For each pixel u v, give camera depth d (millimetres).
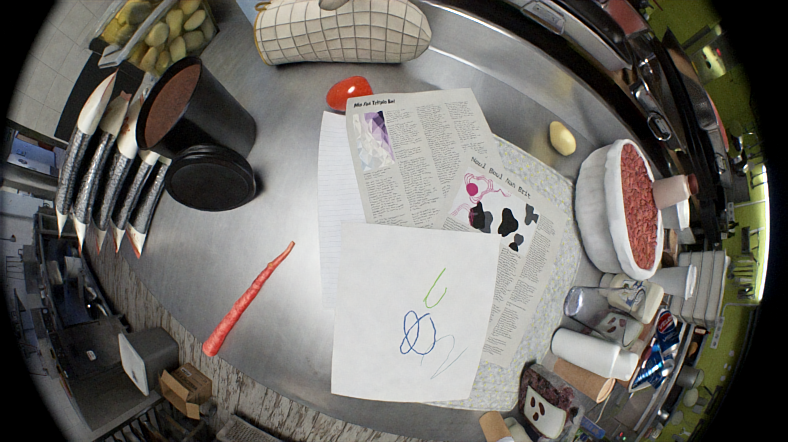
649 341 202
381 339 278
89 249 1033
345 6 211
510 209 303
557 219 304
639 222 205
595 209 247
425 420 266
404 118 319
